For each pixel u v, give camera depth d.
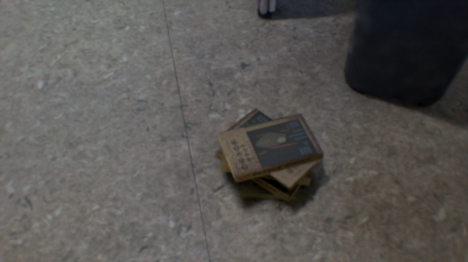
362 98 1.009
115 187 0.858
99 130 0.949
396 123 0.962
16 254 0.768
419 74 0.912
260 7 1.170
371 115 0.977
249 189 0.836
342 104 0.998
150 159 0.901
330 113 0.980
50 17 1.206
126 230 0.800
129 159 0.901
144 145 0.924
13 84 1.040
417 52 0.868
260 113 0.899
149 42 1.135
